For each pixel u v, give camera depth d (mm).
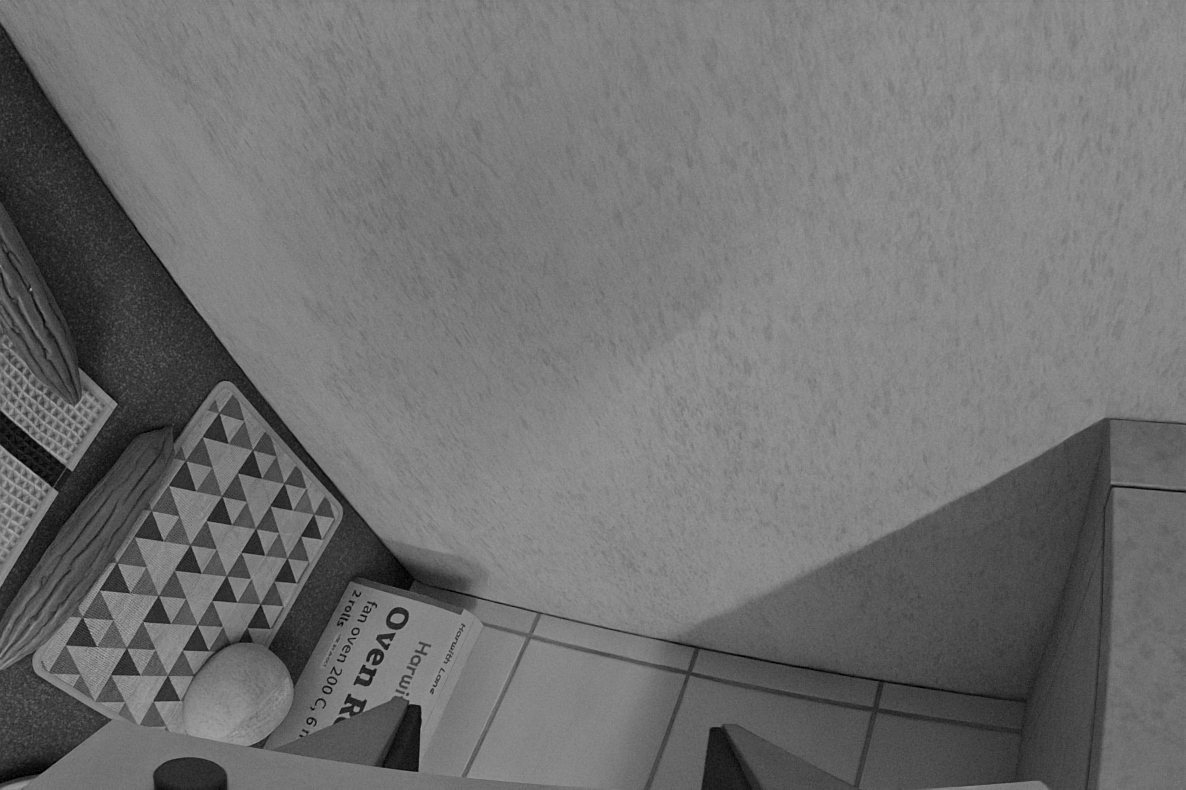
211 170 410
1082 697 277
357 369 508
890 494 406
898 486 398
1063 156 240
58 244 432
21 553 418
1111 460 296
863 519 430
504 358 440
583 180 327
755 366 372
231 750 63
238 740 520
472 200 358
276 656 573
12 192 400
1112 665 241
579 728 620
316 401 565
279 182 397
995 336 306
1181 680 228
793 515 452
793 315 340
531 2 272
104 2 339
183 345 525
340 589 678
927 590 461
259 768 61
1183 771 207
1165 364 280
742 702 597
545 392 449
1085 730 255
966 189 264
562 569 622
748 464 431
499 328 421
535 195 342
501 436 503
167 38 345
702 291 349
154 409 506
